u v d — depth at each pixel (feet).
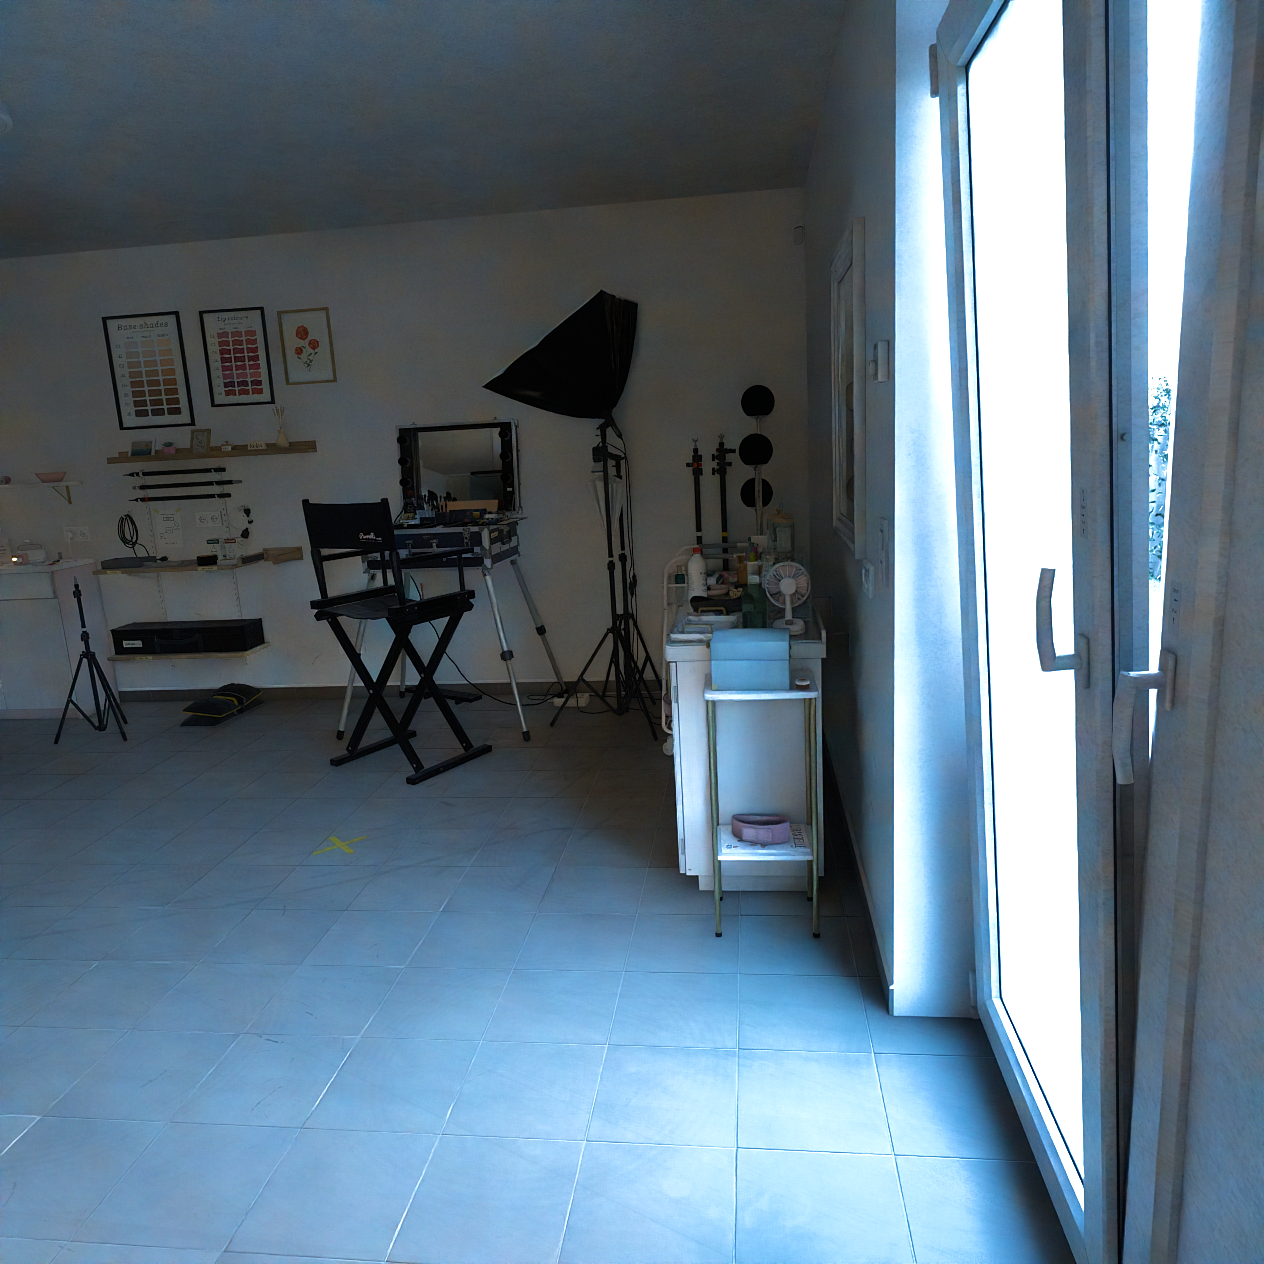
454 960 8.344
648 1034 7.160
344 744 14.692
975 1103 6.248
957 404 5.924
